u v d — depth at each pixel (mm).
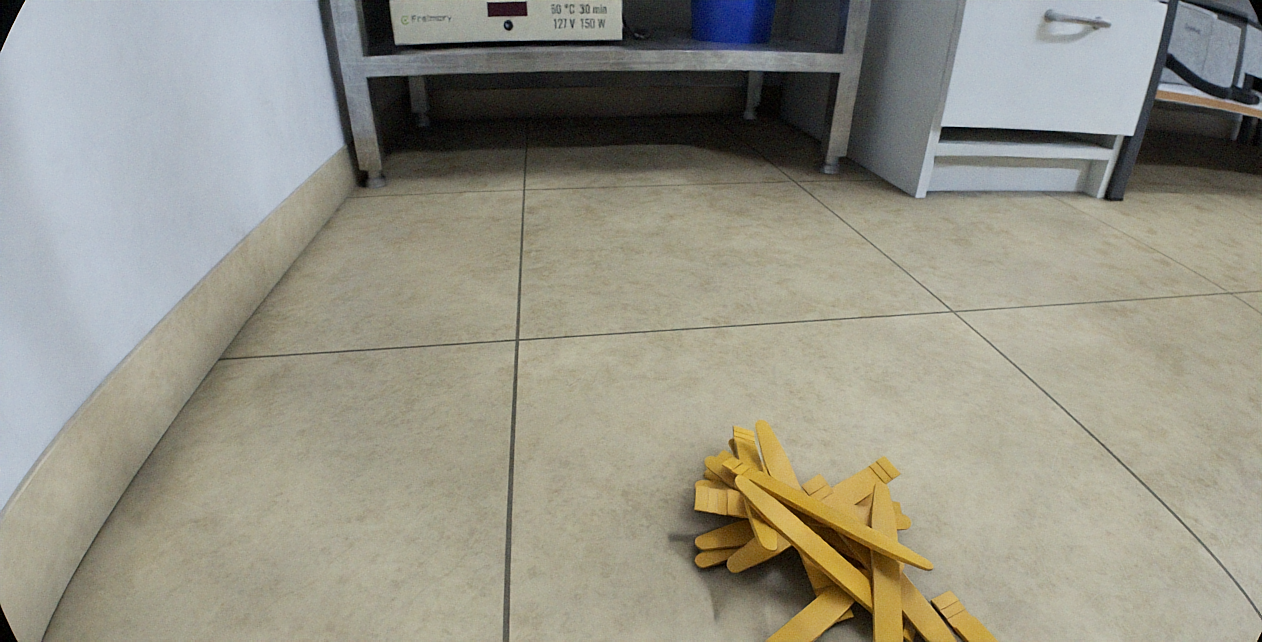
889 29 956
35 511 282
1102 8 791
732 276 672
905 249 749
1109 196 975
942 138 924
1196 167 1271
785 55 921
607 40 1024
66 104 329
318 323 569
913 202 913
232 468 396
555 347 539
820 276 676
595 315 591
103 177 372
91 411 343
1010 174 975
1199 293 665
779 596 323
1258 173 1317
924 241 775
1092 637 292
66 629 275
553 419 452
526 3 892
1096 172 979
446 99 1348
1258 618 281
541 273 672
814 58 929
